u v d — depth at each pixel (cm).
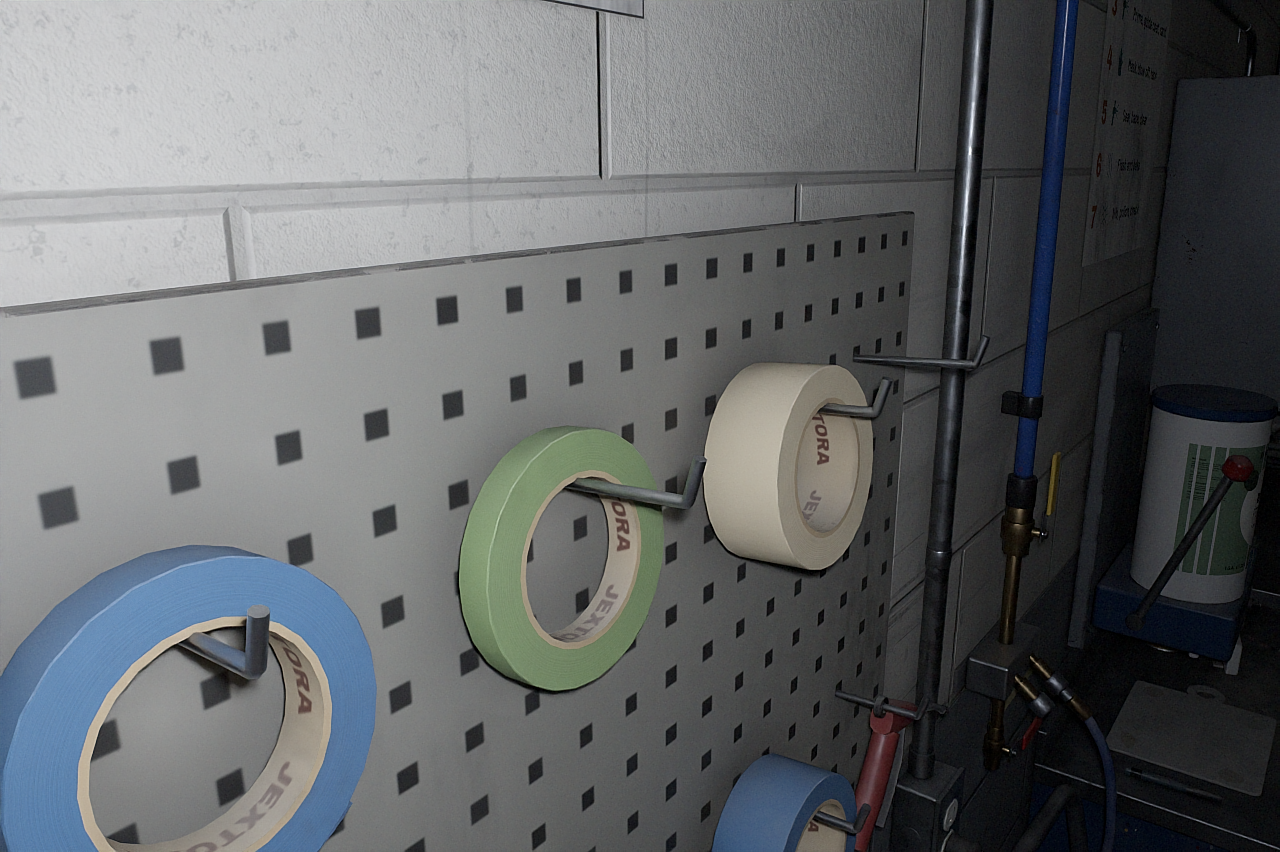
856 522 58.3
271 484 33.5
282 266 34.9
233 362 31.6
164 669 31.3
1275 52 276.0
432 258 40.4
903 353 77.2
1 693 25.7
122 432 29.1
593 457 43.0
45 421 27.3
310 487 34.8
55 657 25.2
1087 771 148.8
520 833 47.6
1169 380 170.9
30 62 27.4
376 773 39.4
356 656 32.9
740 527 52.8
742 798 62.0
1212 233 161.7
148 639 27.1
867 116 70.5
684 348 52.4
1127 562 163.9
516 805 47.0
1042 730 149.7
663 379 51.3
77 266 29.3
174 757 32.1
